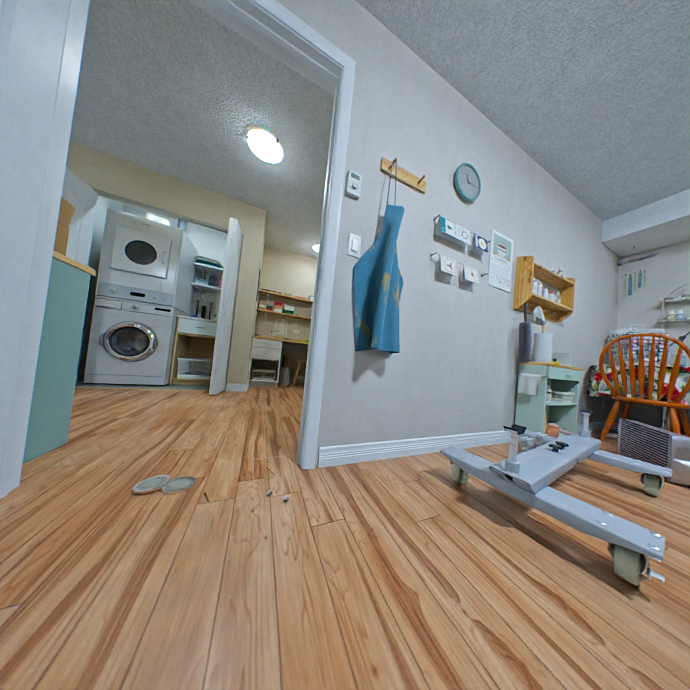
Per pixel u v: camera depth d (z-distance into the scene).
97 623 0.391
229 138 1.853
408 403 1.254
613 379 1.904
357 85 1.088
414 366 1.269
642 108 1.388
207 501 0.724
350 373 1.091
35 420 0.855
